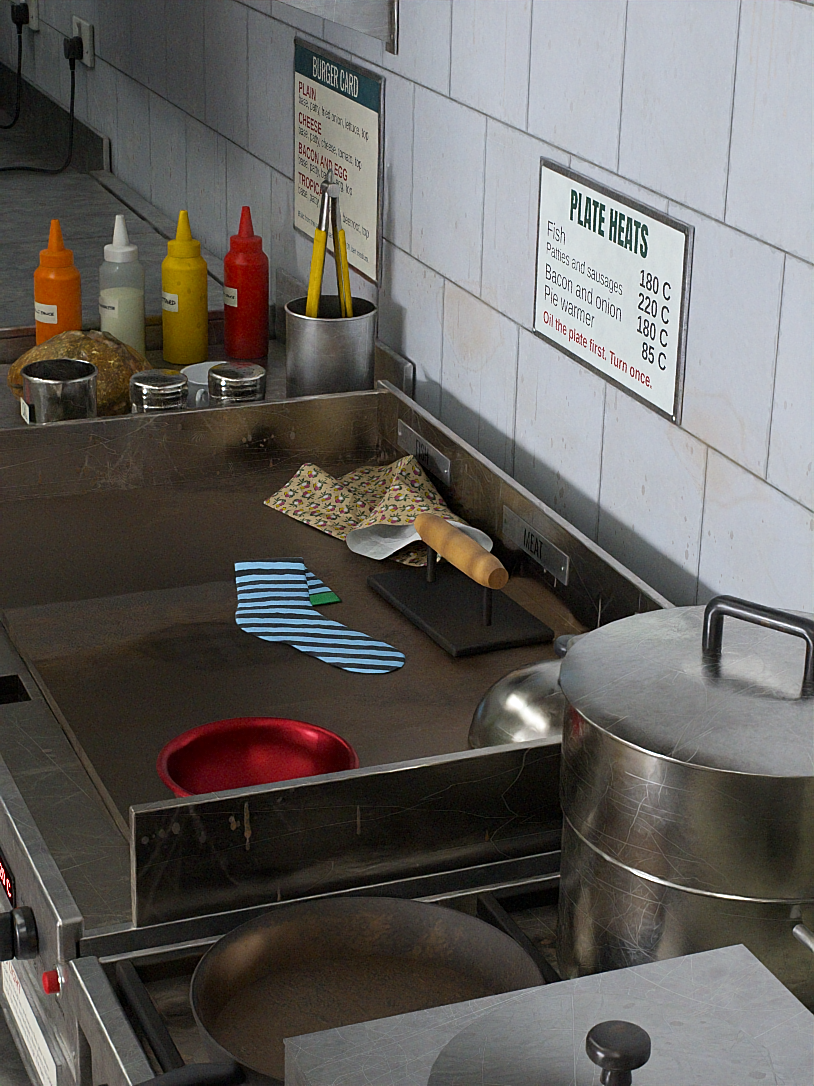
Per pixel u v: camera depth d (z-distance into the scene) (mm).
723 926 1468
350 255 2804
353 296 2828
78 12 3968
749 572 1974
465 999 1570
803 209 1819
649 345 2086
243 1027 1532
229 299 2974
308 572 2302
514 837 1786
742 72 1882
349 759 1805
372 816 1728
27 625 2168
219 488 2534
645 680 1516
